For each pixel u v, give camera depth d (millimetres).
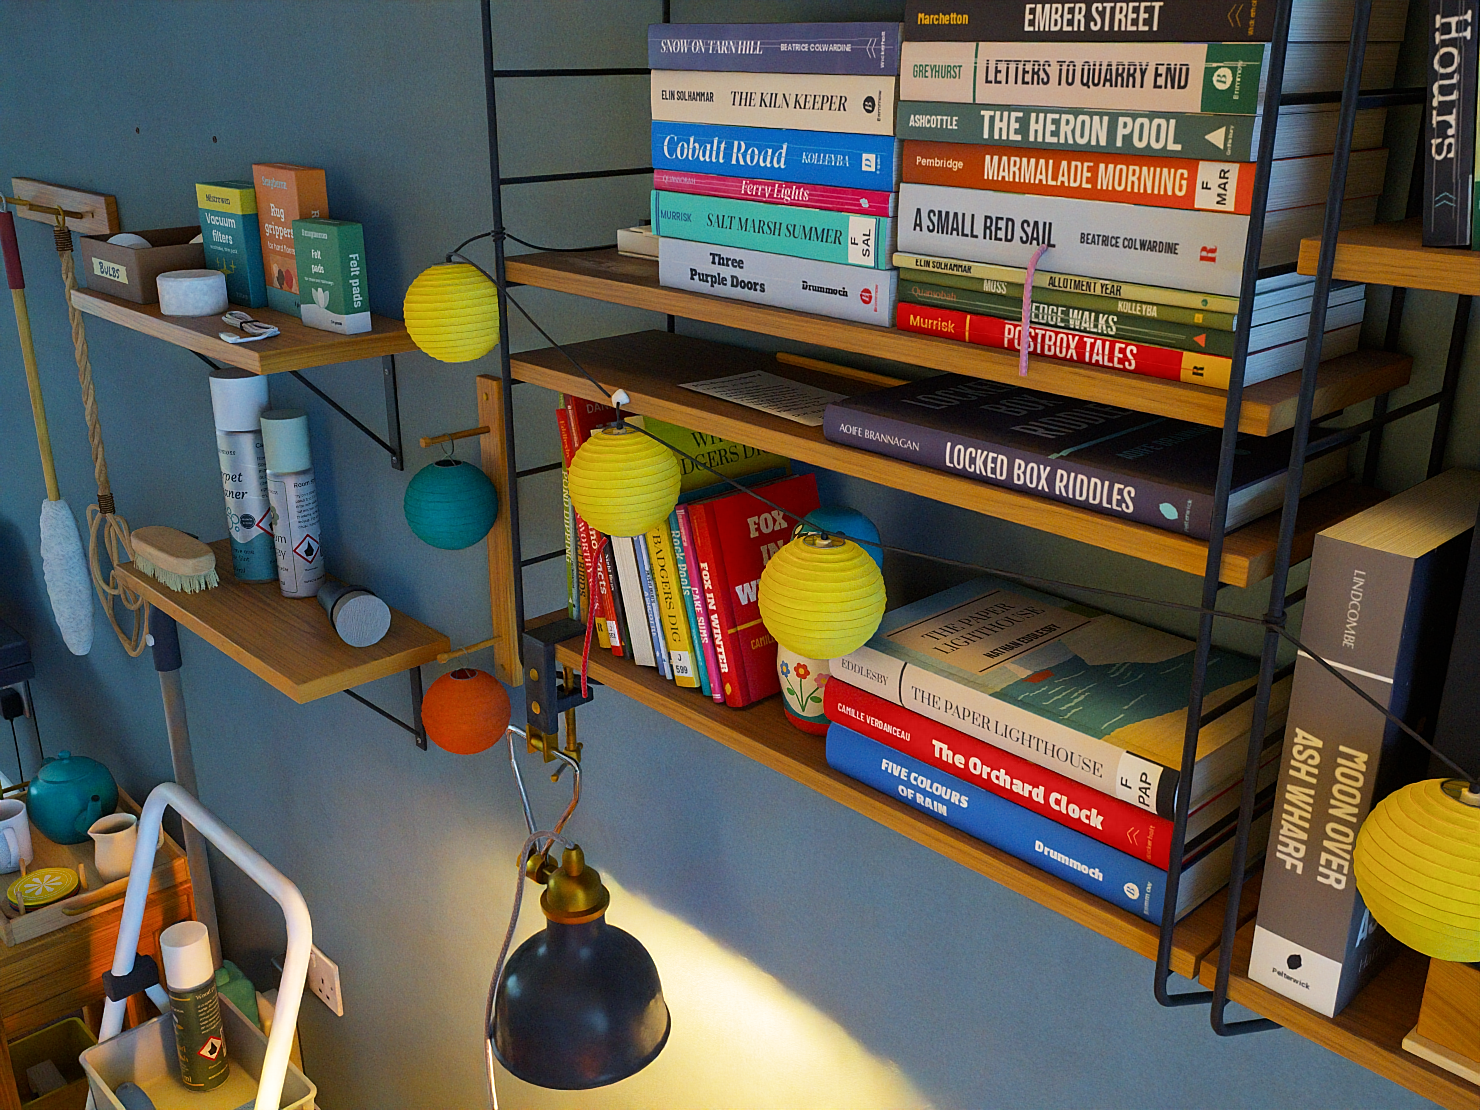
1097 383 674
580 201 1194
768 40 785
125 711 2457
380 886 1840
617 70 1029
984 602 909
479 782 1573
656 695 1000
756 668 976
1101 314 676
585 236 1200
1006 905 1029
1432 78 545
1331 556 613
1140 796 717
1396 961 710
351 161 1453
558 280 967
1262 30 584
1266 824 797
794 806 1179
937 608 899
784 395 924
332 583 1596
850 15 937
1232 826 762
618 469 901
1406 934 568
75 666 2614
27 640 2540
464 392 1400
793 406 894
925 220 738
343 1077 2108
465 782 1597
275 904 2142
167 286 1458
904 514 1009
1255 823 786
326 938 2023
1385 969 703
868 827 1118
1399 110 702
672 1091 1431
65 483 2396
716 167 844
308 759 1913
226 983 2099
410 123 1355
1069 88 655
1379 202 719
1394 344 719
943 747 812
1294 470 604
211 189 1512
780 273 821
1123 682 797
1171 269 643
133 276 1534
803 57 769
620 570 1029
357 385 1559
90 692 2584
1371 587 603
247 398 1614
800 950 1220
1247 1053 905
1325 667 608
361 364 1540
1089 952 981
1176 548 664
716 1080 1367
